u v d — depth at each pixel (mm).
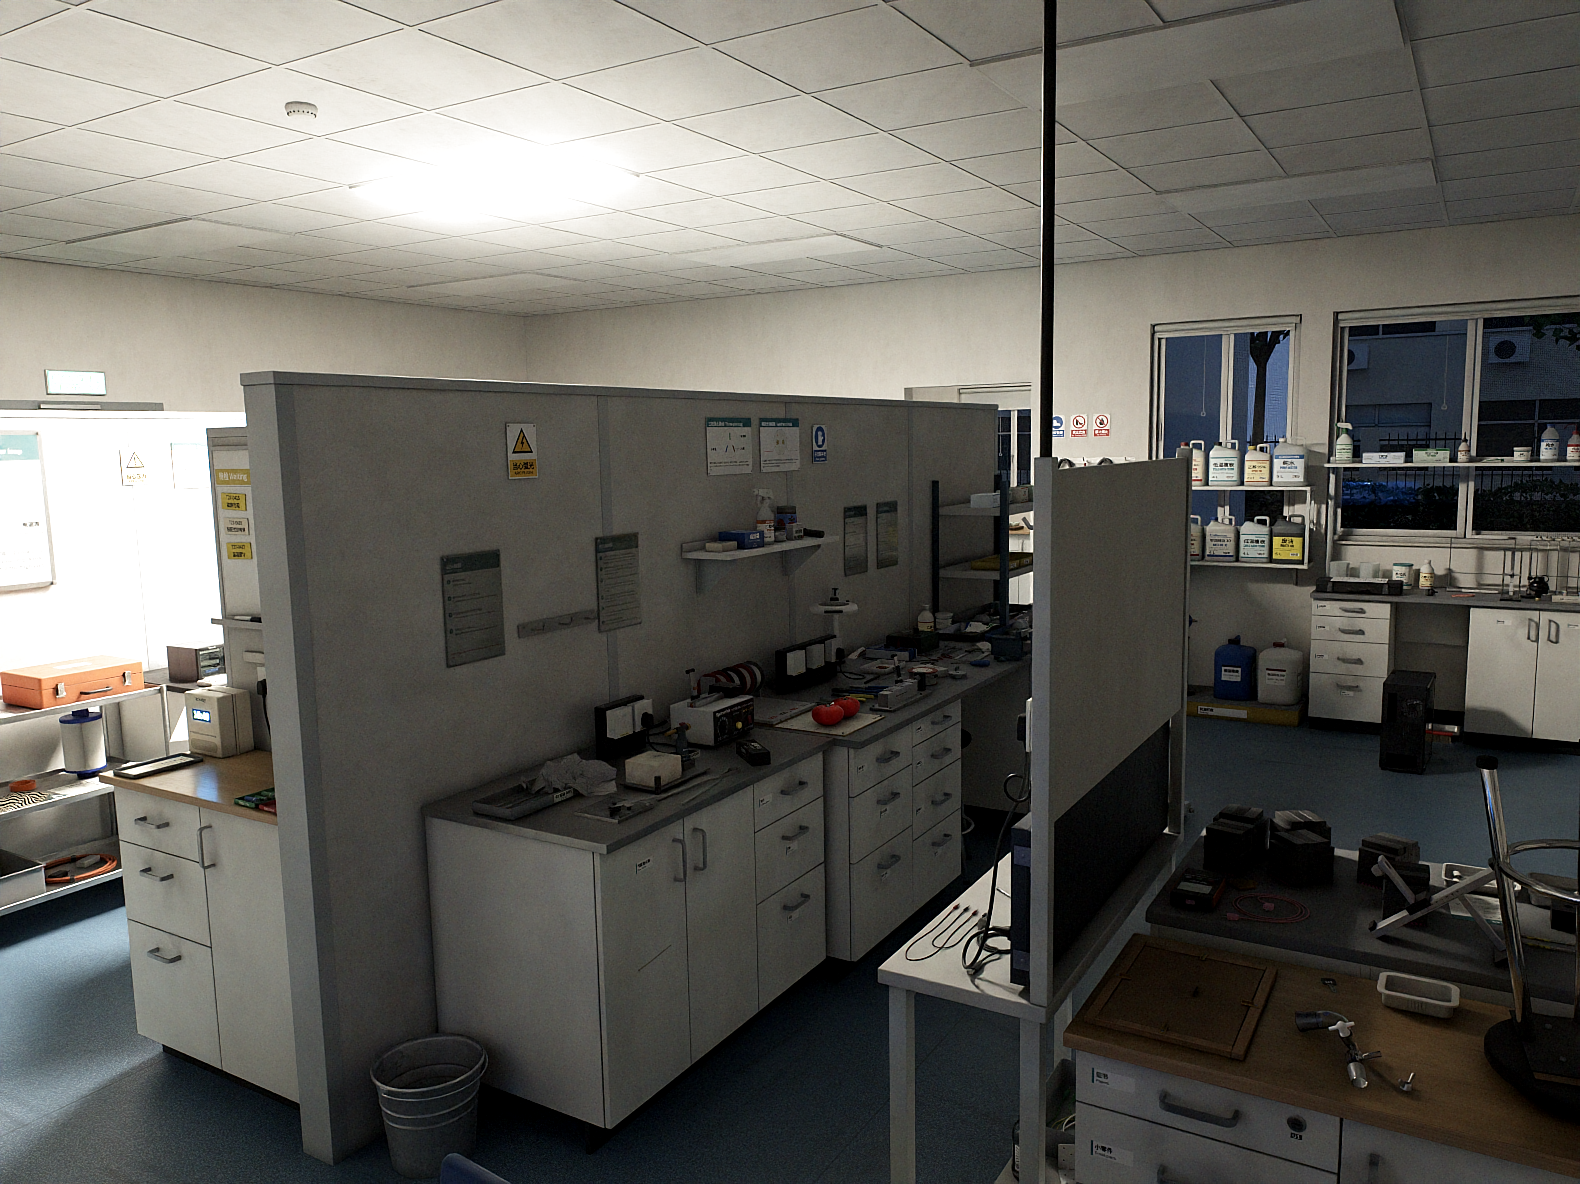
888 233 6724
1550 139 4830
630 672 3890
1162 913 2270
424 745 3143
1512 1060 1702
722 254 7263
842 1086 3272
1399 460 6933
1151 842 2603
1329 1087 1709
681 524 4095
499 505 3337
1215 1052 1805
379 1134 3077
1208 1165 1820
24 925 4510
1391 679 6226
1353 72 3873
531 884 2970
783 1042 3518
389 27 3284
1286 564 7307
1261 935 2175
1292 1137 1747
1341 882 2406
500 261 7459
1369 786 5929
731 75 3774
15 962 4181
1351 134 4684
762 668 4605
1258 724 7232
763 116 4256
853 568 5217
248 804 2993
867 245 7035
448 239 6636
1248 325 7479
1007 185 5487
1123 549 2188
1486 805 1710
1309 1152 1737
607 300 9579
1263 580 7612
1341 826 5339
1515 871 1666
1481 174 5471
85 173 4913
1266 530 7370
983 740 5391
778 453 4618
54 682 4428
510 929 3031
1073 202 5924
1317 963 2129
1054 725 1864
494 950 3072
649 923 3027
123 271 7526
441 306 9762
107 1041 3605
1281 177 5428
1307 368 7325
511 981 3052
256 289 8349
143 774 3295
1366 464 7001
